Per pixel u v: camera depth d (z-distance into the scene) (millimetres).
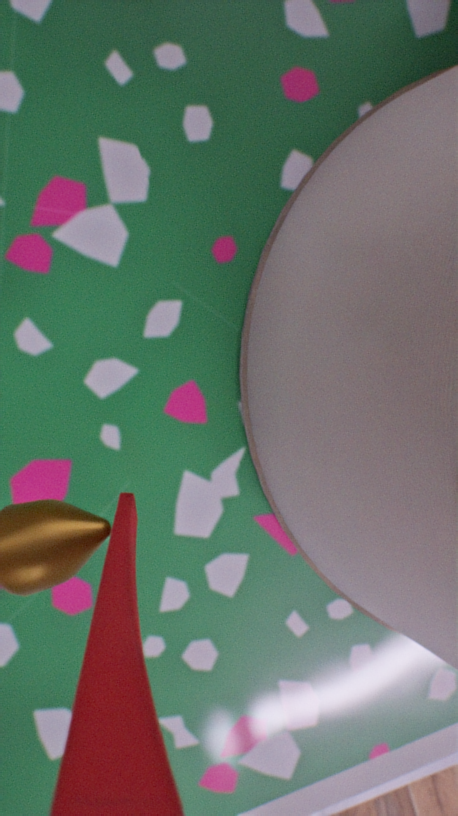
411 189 155
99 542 145
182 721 266
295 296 206
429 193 145
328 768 280
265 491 253
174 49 234
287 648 270
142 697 105
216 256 246
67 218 235
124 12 230
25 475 244
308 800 281
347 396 167
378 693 280
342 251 180
